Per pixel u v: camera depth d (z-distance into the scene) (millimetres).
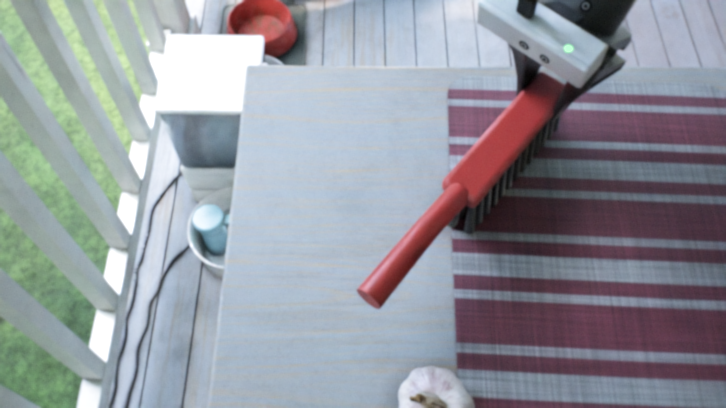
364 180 630
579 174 634
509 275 581
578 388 533
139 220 1447
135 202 1436
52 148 1060
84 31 1212
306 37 1903
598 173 635
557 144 651
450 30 1921
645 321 562
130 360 1432
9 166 908
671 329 558
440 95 682
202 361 1432
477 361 543
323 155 644
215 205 1545
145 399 1391
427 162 641
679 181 631
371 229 604
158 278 1527
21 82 939
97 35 1221
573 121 665
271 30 1894
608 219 610
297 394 529
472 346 549
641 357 546
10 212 963
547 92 597
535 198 620
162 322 1474
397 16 1946
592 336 555
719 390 533
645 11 1964
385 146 650
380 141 653
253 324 558
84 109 1193
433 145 651
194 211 1489
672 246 597
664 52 1885
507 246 595
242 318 560
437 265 586
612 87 687
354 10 2011
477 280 578
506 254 591
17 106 966
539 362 543
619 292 574
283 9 1878
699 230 605
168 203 1626
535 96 595
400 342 551
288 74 694
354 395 529
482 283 577
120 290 1335
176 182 1657
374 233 602
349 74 695
